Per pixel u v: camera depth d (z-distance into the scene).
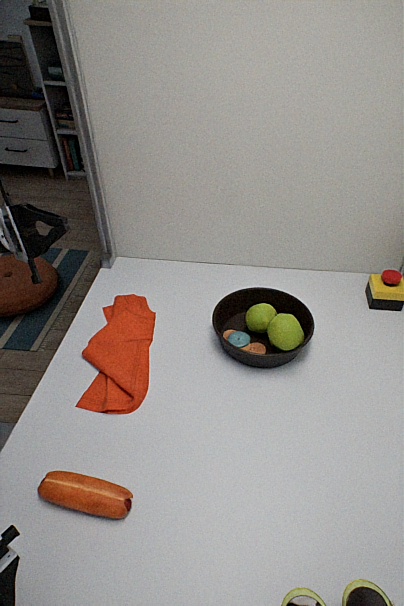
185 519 0.664
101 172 1.025
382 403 0.819
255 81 0.867
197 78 0.877
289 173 0.975
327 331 0.961
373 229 1.039
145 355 0.904
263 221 1.060
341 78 0.848
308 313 0.919
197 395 0.832
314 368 0.881
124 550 0.635
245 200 1.030
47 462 0.736
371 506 0.680
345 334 0.954
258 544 0.639
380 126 0.893
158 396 0.831
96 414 0.803
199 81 0.880
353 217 1.025
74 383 0.858
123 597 0.596
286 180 0.986
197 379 0.861
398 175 0.951
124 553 0.633
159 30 0.837
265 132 0.925
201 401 0.821
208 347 0.927
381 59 0.823
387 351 0.916
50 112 2.932
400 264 1.089
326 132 0.911
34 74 3.144
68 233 2.688
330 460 0.733
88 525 0.661
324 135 0.915
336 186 0.981
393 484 0.706
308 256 1.110
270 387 0.845
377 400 0.823
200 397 0.828
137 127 0.954
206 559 0.625
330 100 0.873
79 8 0.835
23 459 0.741
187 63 0.863
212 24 0.820
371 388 0.844
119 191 1.059
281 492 0.693
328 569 0.618
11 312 2.045
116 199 1.074
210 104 0.904
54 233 0.709
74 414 0.804
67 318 2.105
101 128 0.967
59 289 2.267
